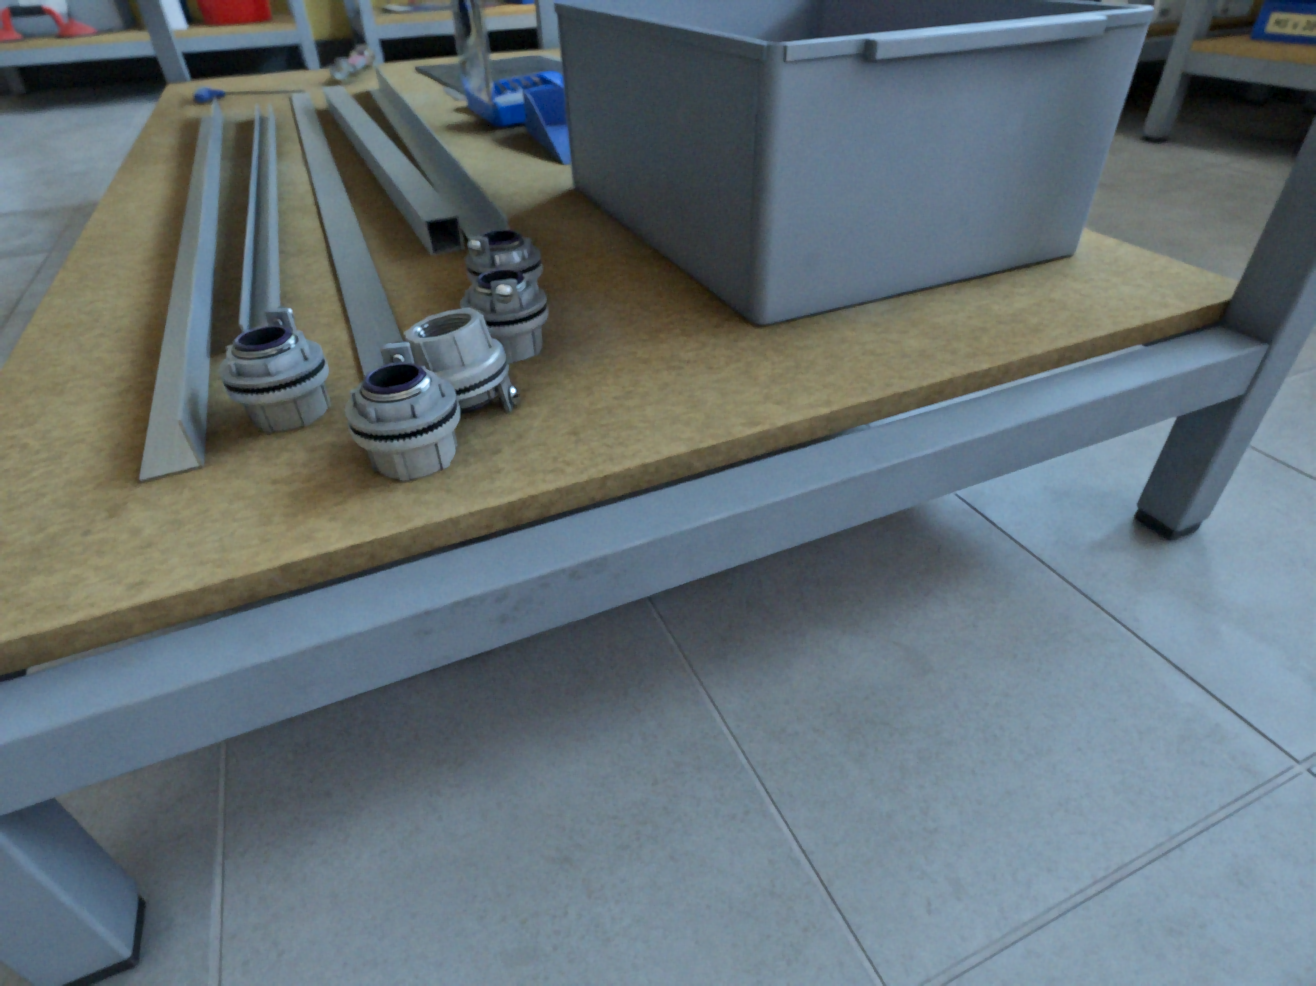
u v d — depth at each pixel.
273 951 0.388
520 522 0.375
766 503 0.386
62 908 0.338
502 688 0.519
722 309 0.537
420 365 0.408
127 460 0.403
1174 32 1.735
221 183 0.862
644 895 0.405
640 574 0.376
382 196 0.798
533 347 0.483
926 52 0.432
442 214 0.641
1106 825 0.428
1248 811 0.432
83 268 0.647
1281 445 0.722
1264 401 0.544
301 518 0.358
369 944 0.390
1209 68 1.522
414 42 3.157
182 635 0.324
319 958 0.385
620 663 0.533
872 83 0.442
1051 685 0.507
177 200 0.811
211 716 0.316
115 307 0.575
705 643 0.546
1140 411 0.486
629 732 0.487
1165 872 0.406
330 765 0.475
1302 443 0.724
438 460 0.382
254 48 2.952
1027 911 0.393
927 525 0.644
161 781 0.470
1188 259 1.110
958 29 0.440
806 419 0.418
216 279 0.616
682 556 0.382
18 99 2.653
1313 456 0.706
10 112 2.443
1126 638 0.537
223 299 0.581
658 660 0.534
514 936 0.390
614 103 0.631
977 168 0.509
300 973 0.380
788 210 0.466
